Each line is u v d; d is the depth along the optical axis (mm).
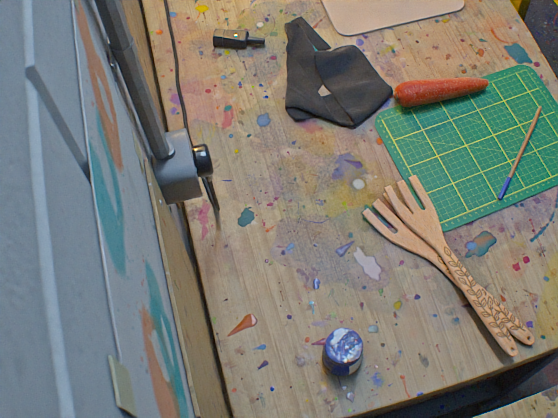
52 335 228
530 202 942
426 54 1091
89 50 465
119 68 672
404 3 1146
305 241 946
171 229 738
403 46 1103
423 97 1009
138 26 1021
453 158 988
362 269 917
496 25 1112
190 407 531
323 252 935
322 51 1078
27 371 185
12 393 167
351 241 939
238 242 954
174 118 1068
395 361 849
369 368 848
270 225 963
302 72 1071
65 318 243
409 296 891
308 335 878
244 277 927
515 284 883
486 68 1068
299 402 834
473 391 1432
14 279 197
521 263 898
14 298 192
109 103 507
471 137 1003
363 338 869
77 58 409
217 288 922
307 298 904
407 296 892
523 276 888
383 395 828
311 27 1136
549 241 909
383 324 876
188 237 1072
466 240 924
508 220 932
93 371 261
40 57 312
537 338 841
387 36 1116
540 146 984
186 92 1092
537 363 1187
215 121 1059
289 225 960
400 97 1010
